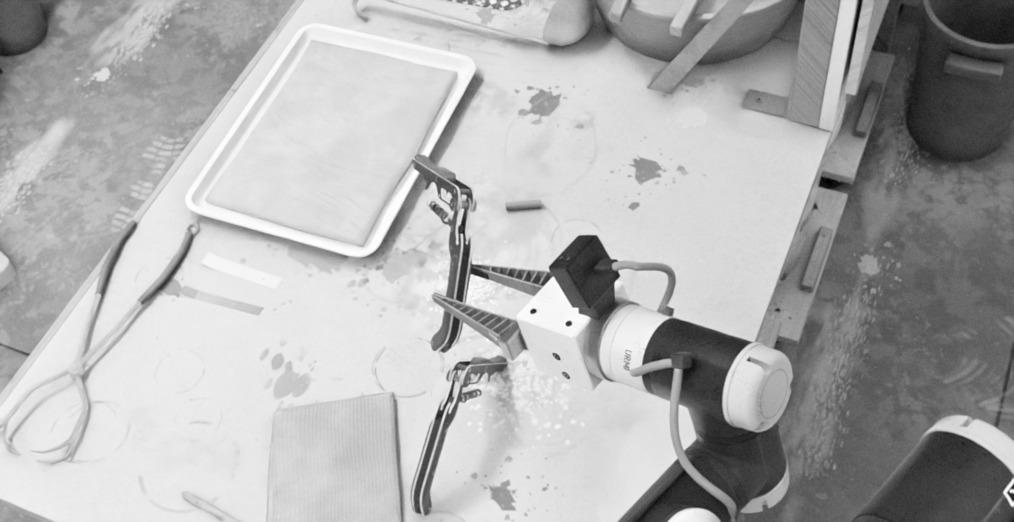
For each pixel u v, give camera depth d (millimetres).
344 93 1585
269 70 1643
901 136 2502
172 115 2719
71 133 2712
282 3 2914
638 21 1522
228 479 1277
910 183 2427
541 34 1640
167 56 2837
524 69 1603
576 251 943
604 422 1280
